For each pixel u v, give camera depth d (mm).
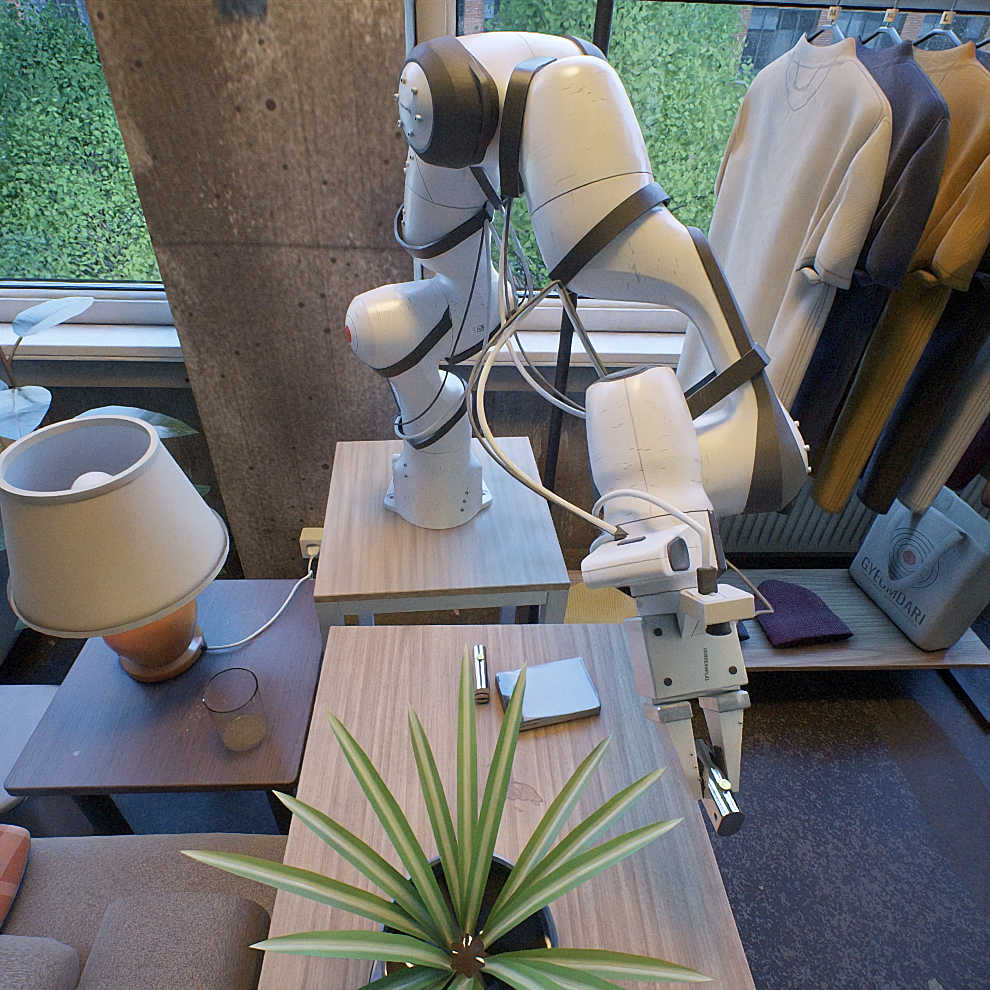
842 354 992
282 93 1069
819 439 1074
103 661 1029
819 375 1031
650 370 498
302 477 1555
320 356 1363
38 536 756
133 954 542
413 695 737
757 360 523
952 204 896
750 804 1444
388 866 448
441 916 446
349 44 1032
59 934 716
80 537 761
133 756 902
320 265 1246
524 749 687
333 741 687
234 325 1313
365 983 518
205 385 1393
